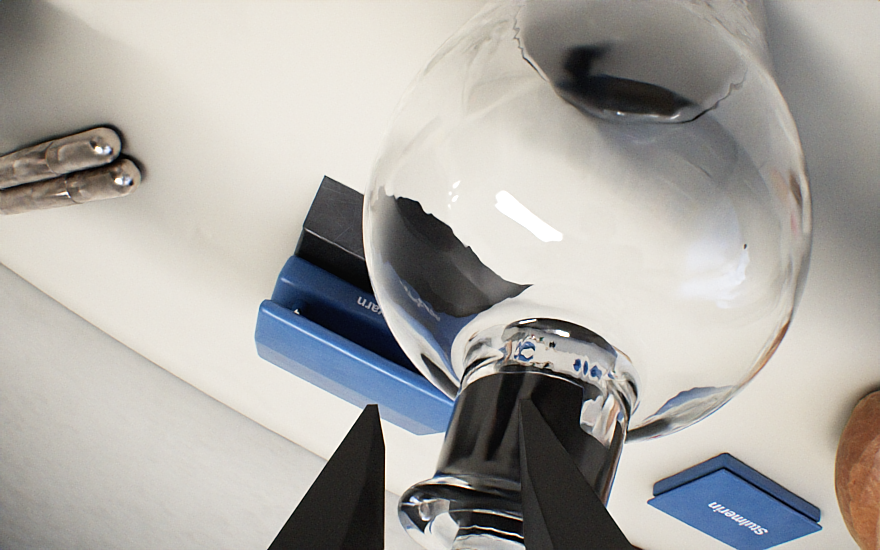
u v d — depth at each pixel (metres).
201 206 0.412
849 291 0.314
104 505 0.503
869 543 0.334
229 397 0.580
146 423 0.556
